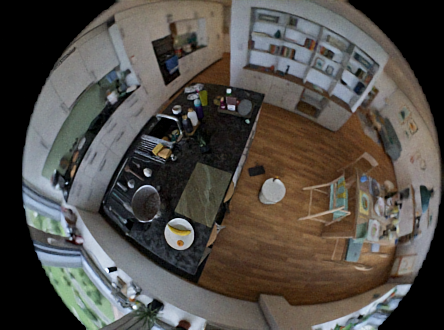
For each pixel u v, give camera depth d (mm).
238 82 2562
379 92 2059
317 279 1279
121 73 1193
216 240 1553
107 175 1612
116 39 508
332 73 1412
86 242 760
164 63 1746
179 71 2291
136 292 611
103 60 654
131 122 1801
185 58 2143
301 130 2284
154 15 593
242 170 1924
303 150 2099
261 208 1721
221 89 1327
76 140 1012
